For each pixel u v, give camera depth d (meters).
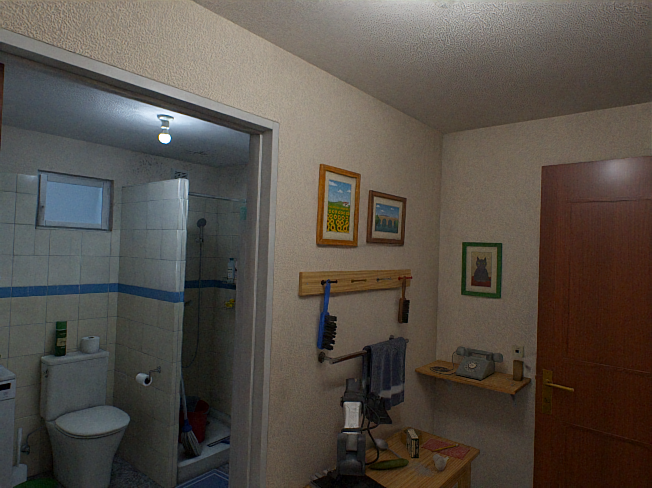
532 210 2.268
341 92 1.839
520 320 2.286
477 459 2.403
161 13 1.209
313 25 1.397
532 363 2.241
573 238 1.905
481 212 2.439
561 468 1.899
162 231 2.926
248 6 1.300
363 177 1.974
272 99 1.536
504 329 2.336
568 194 1.925
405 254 2.280
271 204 1.540
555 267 1.950
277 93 1.554
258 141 1.568
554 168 1.966
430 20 1.343
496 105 2.079
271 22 1.388
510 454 2.294
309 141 1.689
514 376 2.193
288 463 1.628
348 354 1.780
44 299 2.933
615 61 1.576
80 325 3.110
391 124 2.152
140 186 3.142
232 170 3.882
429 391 2.521
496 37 1.433
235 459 1.937
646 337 1.721
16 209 2.803
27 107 2.370
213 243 3.973
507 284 2.335
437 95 1.975
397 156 2.201
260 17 1.360
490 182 2.412
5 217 2.758
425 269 2.458
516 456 2.275
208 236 3.931
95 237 3.180
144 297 3.048
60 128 2.788
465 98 2.001
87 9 1.061
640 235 1.746
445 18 1.328
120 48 1.123
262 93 1.499
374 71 1.737
